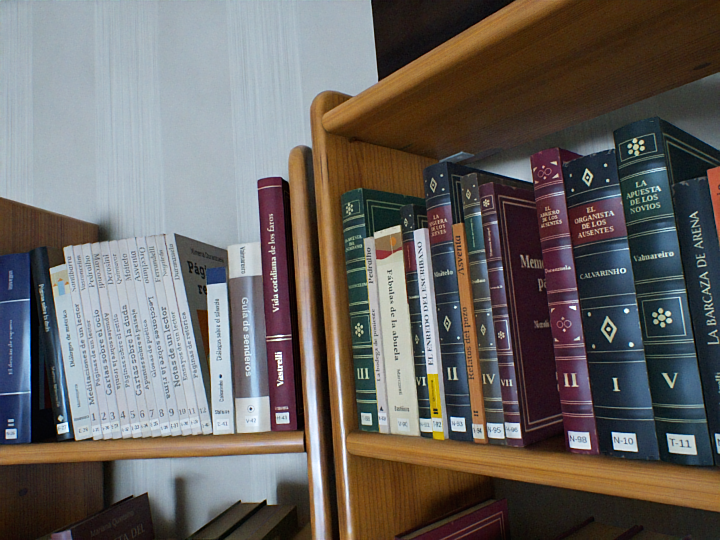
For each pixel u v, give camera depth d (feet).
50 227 2.710
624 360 1.195
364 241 1.843
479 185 1.518
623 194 1.216
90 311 2.178
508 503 2.535
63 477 2.624
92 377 2.141
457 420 1.534
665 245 1.140
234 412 2.018
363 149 2.092
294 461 2.768
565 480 1.243
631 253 1.200
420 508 2.007
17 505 2.353
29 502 2.415
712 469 1.053
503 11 1.400
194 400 2.041
